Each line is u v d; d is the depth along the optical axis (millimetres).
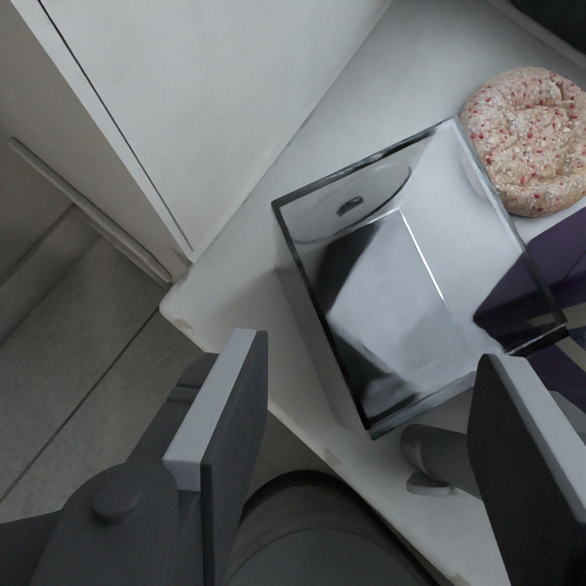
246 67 165
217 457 58
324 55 227
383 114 247
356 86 250
